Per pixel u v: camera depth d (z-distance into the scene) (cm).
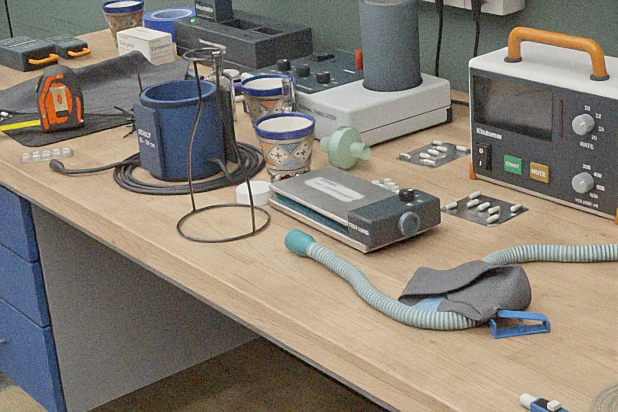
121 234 164.7
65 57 247.2
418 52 187.6
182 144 175.1
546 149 157.2
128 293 220.7
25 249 207.0
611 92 146.9
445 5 205.0
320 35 235.4
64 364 216.1
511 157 162.1
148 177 180.3
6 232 212.0
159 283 224.3
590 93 149.1
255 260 150.2
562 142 154.8
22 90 217.6
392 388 123.2
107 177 181.6
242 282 144.7
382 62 185.4
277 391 258.4
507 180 164.4
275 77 191.4
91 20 311.7
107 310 218.8
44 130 201.9
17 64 241.5
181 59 232.7
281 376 264.0
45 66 243.4
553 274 140.4
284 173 168.5
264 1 247.3
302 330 134.0
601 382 118.1
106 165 183.1
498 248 148.1
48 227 207.3
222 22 234.6
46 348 213.3
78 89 200.8
